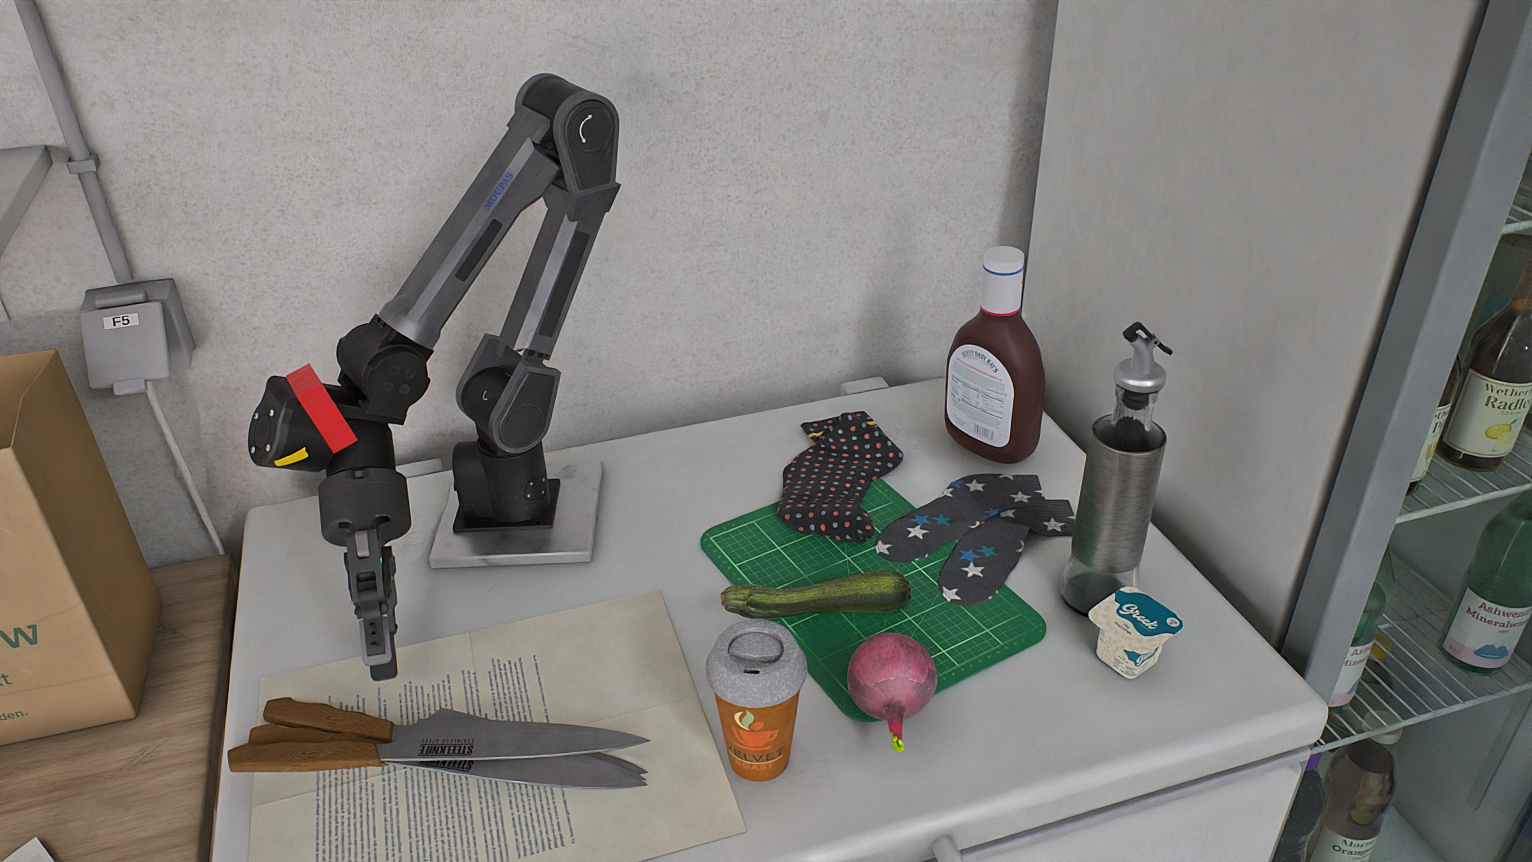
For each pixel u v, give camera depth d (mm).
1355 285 915
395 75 1128
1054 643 1031
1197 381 1135
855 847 862
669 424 1447
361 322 1250
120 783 1042
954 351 1234
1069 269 1328
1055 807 910
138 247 1138
